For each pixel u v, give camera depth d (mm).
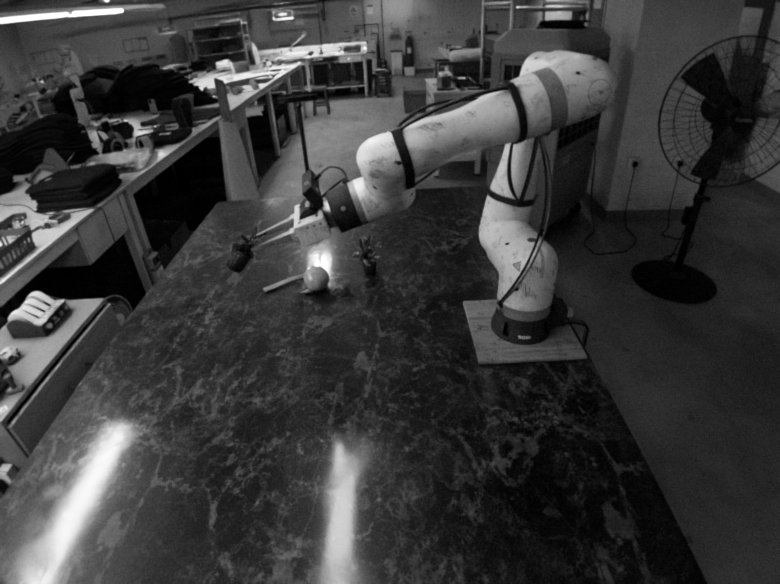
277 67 6755
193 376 1126
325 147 6011
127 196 2375
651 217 3584
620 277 2925
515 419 951
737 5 2692
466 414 972
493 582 678
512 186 1061
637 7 2814
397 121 7049
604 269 3020
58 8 4191
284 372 1121
